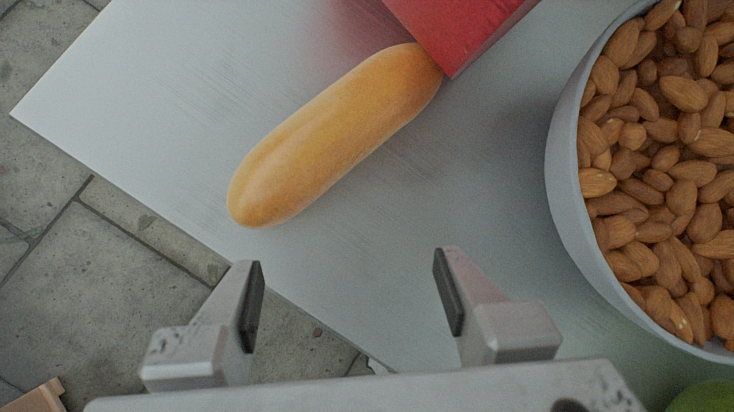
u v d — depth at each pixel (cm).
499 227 22.1
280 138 17.3
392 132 19.4
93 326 93.4
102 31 19.2
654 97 19.8
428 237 21.3
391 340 20.5
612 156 19.4
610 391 6.5
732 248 18.2
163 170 19.2
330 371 102.4
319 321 20.0
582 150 16.5
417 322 20.8
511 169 22.6
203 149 19.6
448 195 21.8
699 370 23.7
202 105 19.8
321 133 17.4
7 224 91.9
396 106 18.8
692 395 21.0
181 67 19.8
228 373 8.0
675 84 18.1
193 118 19.7
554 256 22.6
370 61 19.1
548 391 6.5
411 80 19.1
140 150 19.1
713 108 18.6
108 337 93.8
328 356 102.6
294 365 100.9
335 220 20.5
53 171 94.7
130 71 19.3
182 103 19.6
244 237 19.6
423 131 21.8
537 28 23.7
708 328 18.5
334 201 20.6
